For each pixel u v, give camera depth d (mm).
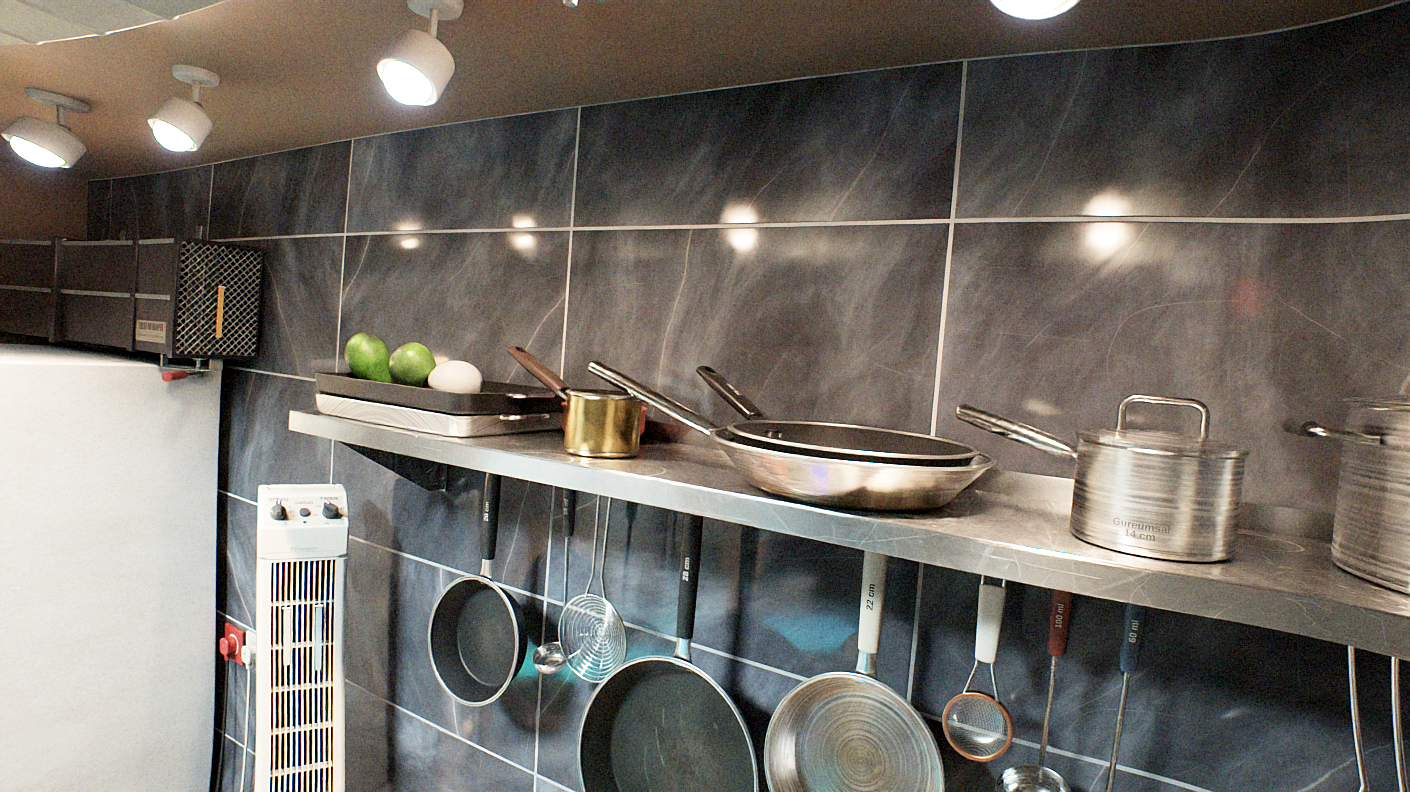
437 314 1364
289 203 1614
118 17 623
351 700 1500
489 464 918
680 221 1102
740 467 762
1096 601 825
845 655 972
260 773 1245
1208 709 766
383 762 1450
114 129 1527
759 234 1036
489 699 1122
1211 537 587
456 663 1208
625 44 939
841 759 895
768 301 1029
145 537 1578
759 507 733
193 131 1097
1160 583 561
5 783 1475
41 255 1840
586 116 1191
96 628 1520
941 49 879
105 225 2121
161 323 1525
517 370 1265
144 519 1574
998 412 879
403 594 1411
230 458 1738
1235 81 756
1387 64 703
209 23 928
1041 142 856
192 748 1698
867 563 860
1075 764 832
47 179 2114
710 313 1075
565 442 924
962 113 901
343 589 1303
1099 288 826
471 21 895
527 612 1251
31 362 1398
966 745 894
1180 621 782
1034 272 860
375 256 1456
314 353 1558
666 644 1111
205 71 1106
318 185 1558
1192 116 777
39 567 1439
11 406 1384
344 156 1512
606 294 1170
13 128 1309
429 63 798
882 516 690
